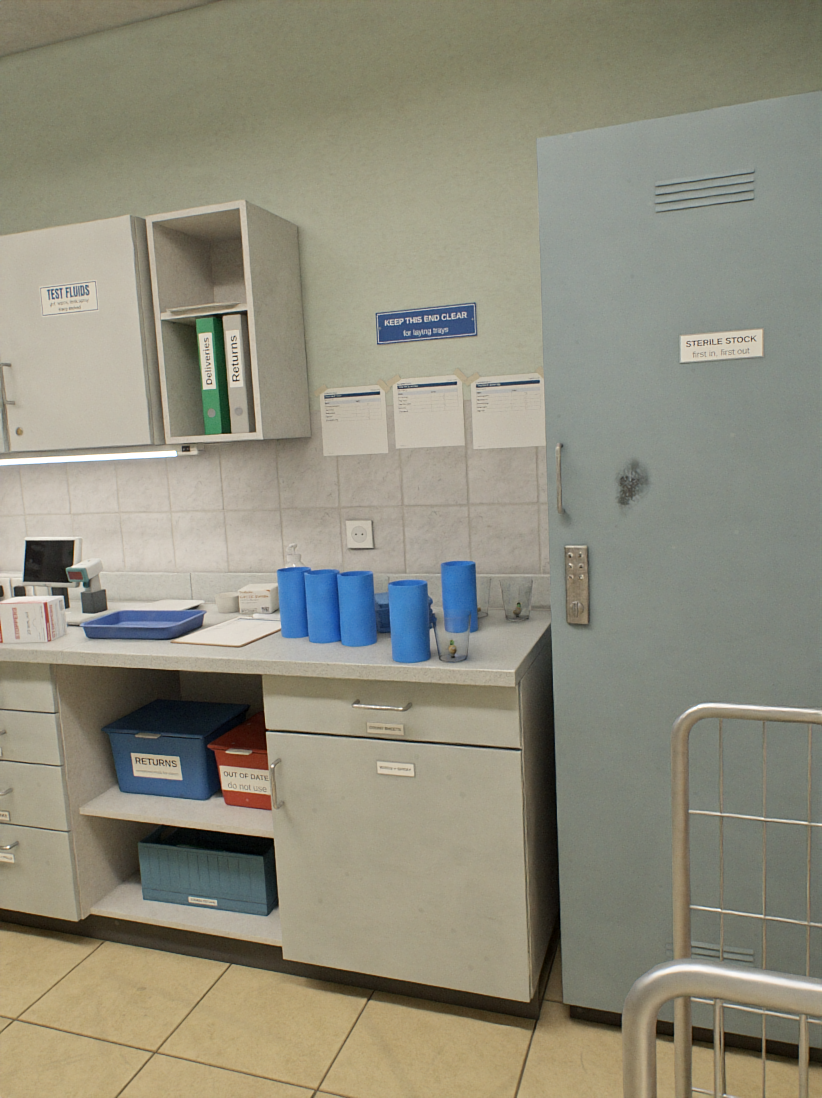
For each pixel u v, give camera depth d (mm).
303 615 2166
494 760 1858
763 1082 1074
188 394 2430
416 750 1918
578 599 1793
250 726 2398
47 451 2516
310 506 2571
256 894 2289
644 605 1760
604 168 1669
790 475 1633
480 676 1799
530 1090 1789
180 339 2394
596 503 1764
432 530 2451
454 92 2260
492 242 2281
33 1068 1930
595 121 2153
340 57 2350
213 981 2209
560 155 1693
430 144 2300
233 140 2491
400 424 2437
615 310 1699
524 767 1859
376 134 2346
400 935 1999
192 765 2326
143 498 2770
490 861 1895
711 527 1695
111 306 2305
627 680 1794
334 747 1988
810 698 1677
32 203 2756
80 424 2393
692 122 1605
